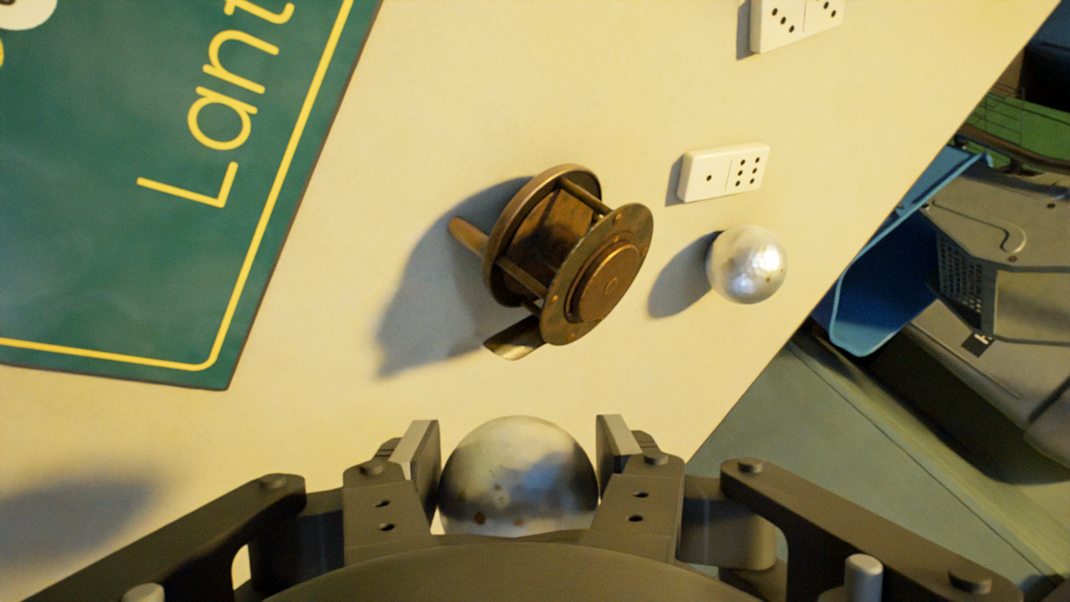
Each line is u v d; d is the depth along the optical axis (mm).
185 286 230
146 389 250
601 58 254
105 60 182
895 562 88
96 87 185
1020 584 1074
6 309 208
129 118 193
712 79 284
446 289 287
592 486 159
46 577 281
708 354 405
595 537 82
